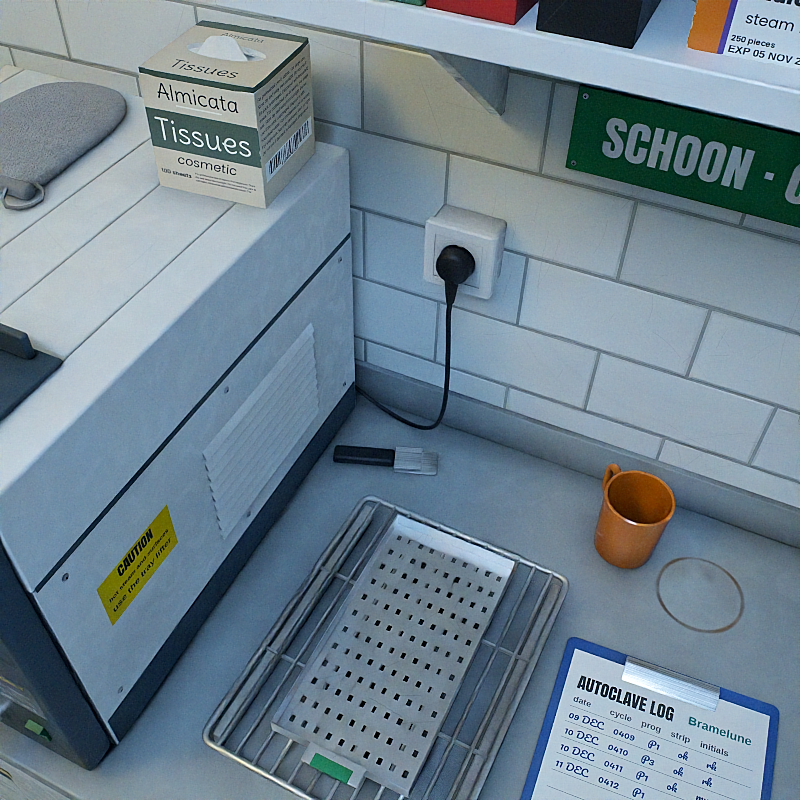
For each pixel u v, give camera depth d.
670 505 0.960
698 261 0.841
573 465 1.098
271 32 0.796
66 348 0.658
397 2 0.490
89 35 0.982
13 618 0.615
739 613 0.961
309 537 1.022
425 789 0.817
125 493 0.699
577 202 0.856
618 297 0.910
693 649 0.928
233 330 0.780
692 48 0.454
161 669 0.861
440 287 1.008
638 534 0.944
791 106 0.429
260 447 0.914
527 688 0.893
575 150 0.813
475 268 0.911
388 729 0.827
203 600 0.902
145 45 0.957
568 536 1.031
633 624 0.949
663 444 1.020
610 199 0.838
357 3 0.495
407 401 1.155
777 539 1.029
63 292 0.706
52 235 0.763
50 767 0.822
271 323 0.845
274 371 0.884
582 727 0.860
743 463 0.986
